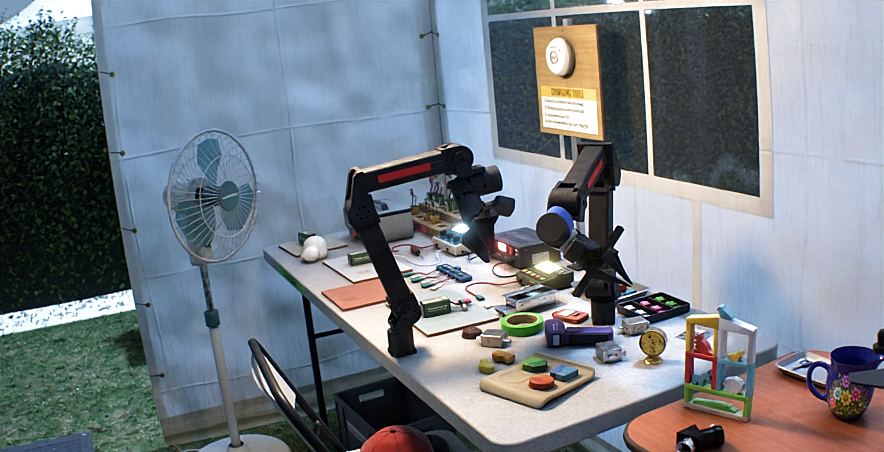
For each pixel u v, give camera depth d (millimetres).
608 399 1563
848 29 1466
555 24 2457
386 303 2252
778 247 1778
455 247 2670
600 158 1823
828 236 1628
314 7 3032
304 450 2977
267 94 3016
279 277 3158
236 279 3087
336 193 3199
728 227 1928
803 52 1599
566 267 2450
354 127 3183
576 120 2295
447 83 3215
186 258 2991
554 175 2624
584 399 1576
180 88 2870
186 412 3085
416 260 2682
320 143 3136
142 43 2778
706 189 1976
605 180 1882
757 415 1409
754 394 1493
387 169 1793
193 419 3101
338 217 3220
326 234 3209
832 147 1575
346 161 3196
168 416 3056
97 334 4419
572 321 1986
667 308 1985
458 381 1725
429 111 3307
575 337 1837
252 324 3144
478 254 1826
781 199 1744
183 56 2852
